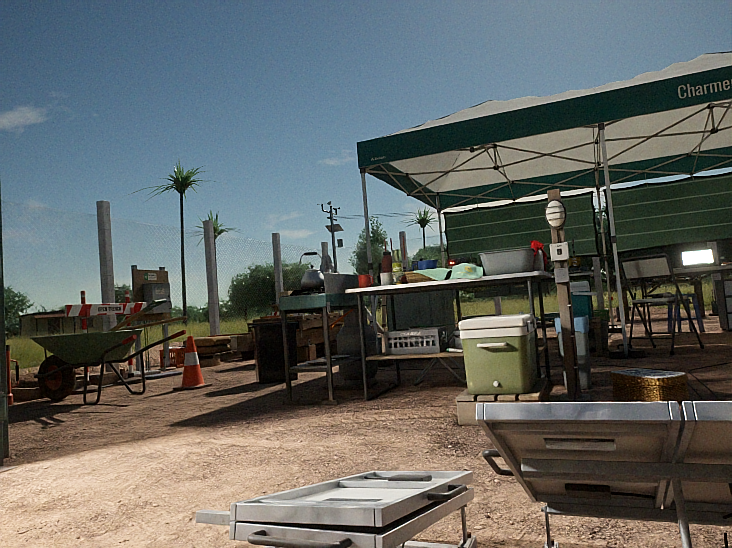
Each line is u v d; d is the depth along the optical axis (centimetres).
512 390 246.0
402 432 245.0
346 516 74.3
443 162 730.2
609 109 460.3
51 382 466.9
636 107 452.3
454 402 308.3
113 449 256.4
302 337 642.3
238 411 335.1
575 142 699.6
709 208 685.7
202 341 749.5
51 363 463.7
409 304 557.8
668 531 125.6
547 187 764.0
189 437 269.9
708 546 116.9
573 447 83.9
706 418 63.6
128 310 557.5
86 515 167.7
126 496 183.4
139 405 394.1
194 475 202.3
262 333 464.9
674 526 127.9
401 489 105.1
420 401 320.0
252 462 214.1
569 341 281.5
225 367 654.8
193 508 166.4
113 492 189.2
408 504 82.1
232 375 554.4
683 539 73.7
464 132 507.2
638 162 723.8
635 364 404.0
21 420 367.4
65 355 435.8
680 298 456.9
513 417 72.0
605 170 461.4
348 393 372.9
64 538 150.4
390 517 75.0
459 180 792.6
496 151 657.3
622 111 456.1
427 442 223.8
